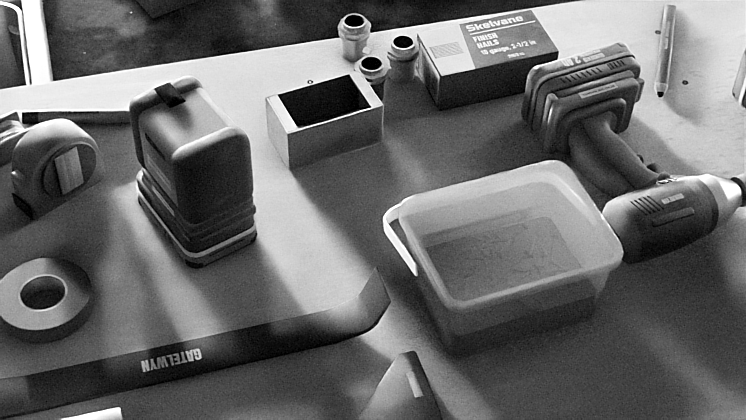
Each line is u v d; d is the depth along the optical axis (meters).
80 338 1.115
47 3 2.960
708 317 1.142
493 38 1.327
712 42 1.404
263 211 1.221
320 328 1.119
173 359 1.094
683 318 1.140
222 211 1.131
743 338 1.126
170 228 1.170
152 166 1.143
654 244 1.153
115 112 1.295
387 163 1.268
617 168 1.199
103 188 1.238
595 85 1.248
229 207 1.132
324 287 1.158
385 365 1.100
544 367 1.101
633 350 1.115
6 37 1.777
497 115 1.318
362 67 1.298
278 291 1.154
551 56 1.316
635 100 1.271
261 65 1.366
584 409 1.073
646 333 1.128
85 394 1.068
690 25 1.423
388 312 1.139
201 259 1.161
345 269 1.173
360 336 1.121
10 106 1.315
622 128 1.296
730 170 1.268
